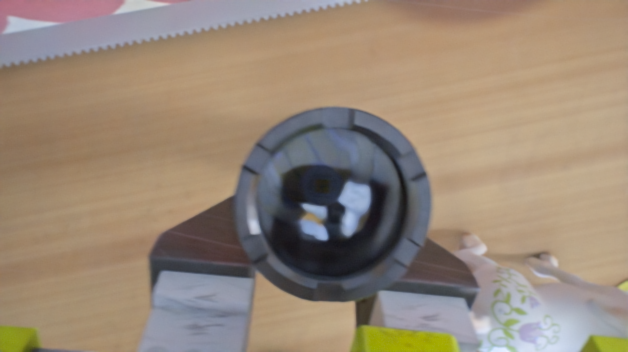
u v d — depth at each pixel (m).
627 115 0.243
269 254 0.096
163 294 0.111
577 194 0.246
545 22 0.235
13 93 0.226
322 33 0.230
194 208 0.237
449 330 0.113
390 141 0.094
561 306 0.180
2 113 0.227
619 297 0.192
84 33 0.216
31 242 0.235
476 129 0.240
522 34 0.235
